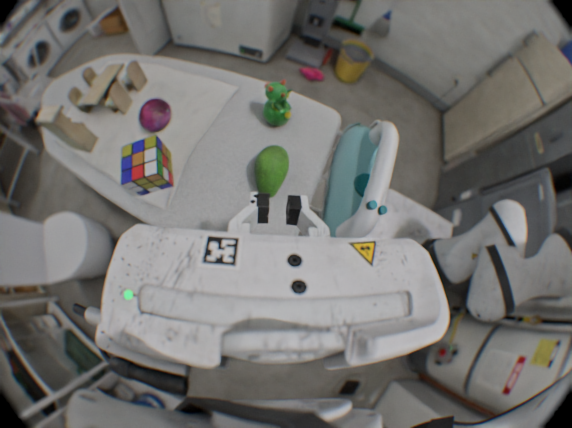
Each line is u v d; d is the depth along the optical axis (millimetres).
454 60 1102
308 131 404
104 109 360
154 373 66
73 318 900
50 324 655
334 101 1480
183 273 95
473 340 693
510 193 685
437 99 1600
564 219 353
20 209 925
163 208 340
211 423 51
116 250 95
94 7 1150
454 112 1414
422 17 922
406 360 1155
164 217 339
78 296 953
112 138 350
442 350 800
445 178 1395
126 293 80
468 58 987
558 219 399
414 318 87
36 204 990
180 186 353
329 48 1626
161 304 83
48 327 618
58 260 632
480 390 436
